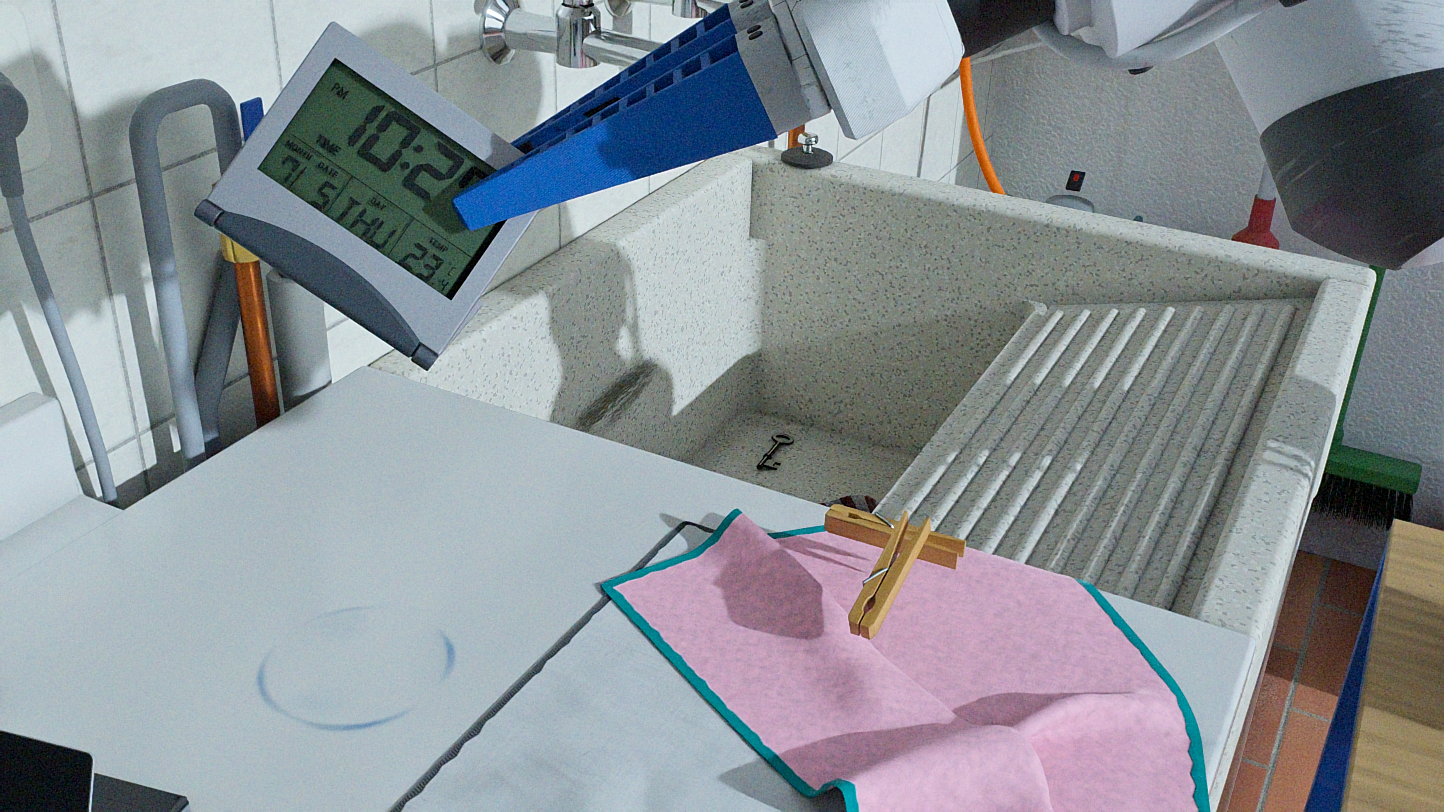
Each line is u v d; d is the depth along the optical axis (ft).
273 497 2.623
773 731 2.110
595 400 4.131
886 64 1.263
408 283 1.488
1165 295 4.232
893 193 4.507
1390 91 1.458
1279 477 3.039
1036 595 2.419
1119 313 4.235
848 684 2.181
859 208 4.586
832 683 2.194
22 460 2.481
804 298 4.824
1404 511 7.159
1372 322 7.110
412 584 2.407
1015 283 4.441
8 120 2.235
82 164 2.525
